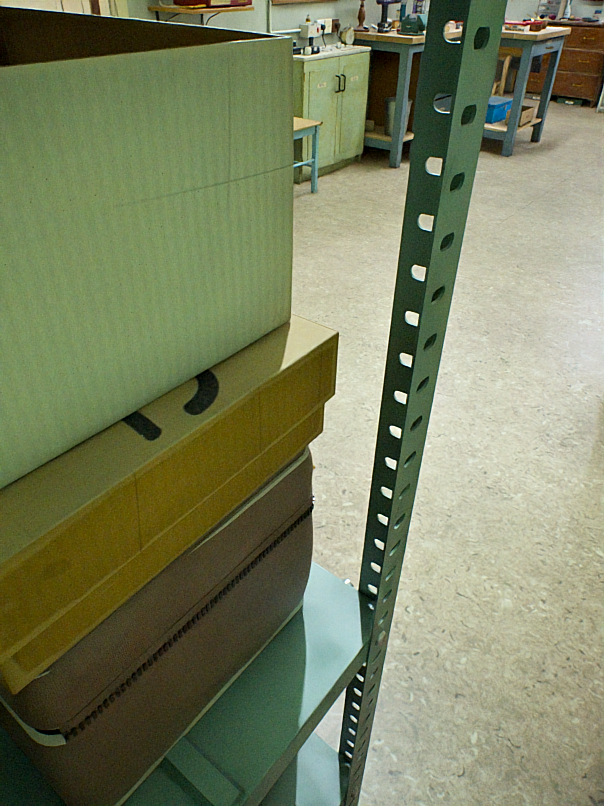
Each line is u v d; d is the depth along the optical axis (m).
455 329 2.617
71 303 0.266
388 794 1.153
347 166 4.658
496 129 4.919
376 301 2.821
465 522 1.717
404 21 4.181
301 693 0.505
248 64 0.293
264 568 0.459
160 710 0.410
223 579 0.412
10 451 0.272
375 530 0.528
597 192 4.224
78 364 0.283
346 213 3.794
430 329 0.365
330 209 3.850
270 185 0.339
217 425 0.330
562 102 6.893
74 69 0.228
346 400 2.183
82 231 0.257
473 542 1.658
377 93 4.810
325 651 0.536
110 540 0.294
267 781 0.464
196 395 0.340
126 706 0.376
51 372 0.273
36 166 0.230
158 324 0.312
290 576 0.500
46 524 0.263
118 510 0.290
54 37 0.430
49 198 0.239
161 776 0.452
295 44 3.882
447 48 0.306
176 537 0.348
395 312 0.404
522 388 2.262
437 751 1.218
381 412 0.456
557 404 2.183
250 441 0.364
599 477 1.876
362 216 3.754
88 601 0.306
